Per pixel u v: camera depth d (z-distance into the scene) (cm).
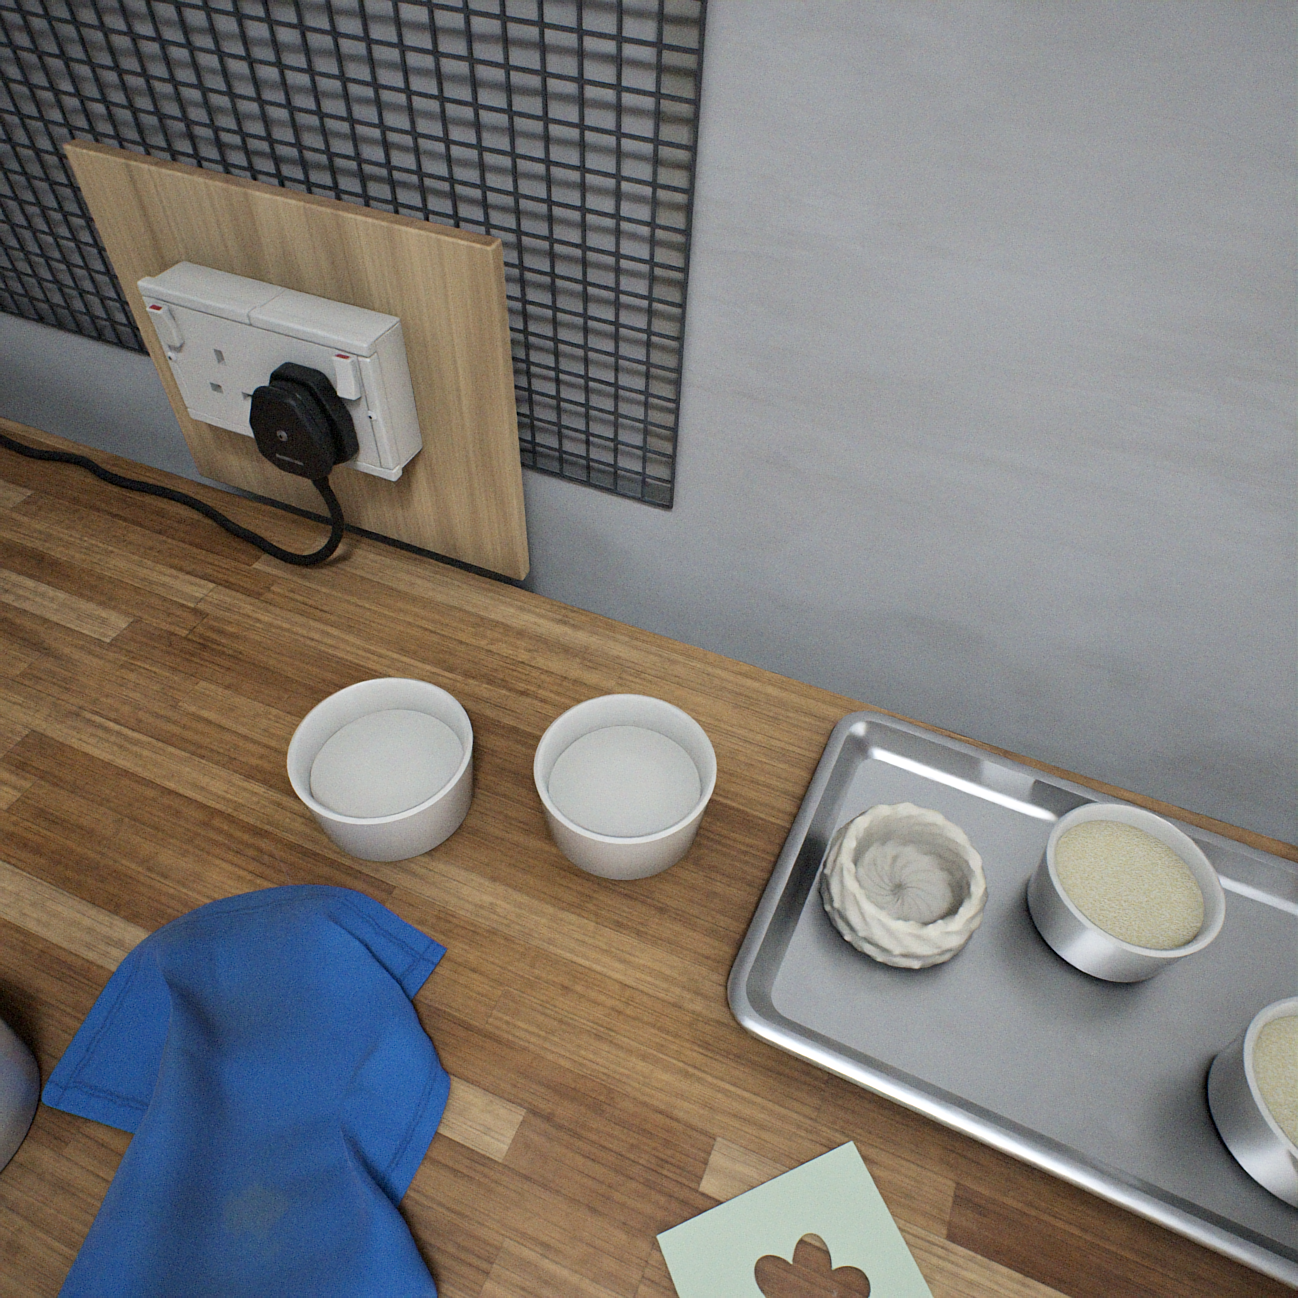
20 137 61.8
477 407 50.6
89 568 59.4
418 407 52.4
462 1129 38.7
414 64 47.9
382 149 51.9
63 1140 37.8
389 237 45.0
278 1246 35.3
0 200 65.3
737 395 53.2
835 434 52.4
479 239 43.7
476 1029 41.4
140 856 46.3
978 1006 42.8
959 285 44.0
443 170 51.4
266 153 55.3
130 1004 41.4
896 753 51.7
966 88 38.3
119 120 57.9
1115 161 38.3
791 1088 40.3
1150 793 62.9
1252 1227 37.3
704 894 46.2
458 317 46.8
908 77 38.8
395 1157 37.5
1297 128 35.5
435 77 47.9
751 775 51.0
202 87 52.2
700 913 45.5
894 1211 37.3
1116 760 62.1
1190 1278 36.2
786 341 49.6
